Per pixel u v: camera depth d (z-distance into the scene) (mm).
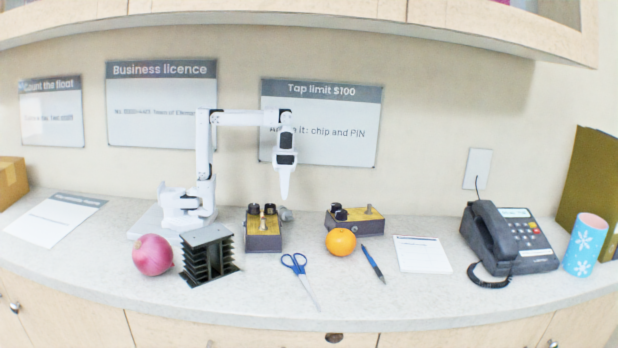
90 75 784
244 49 776
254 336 557
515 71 786
